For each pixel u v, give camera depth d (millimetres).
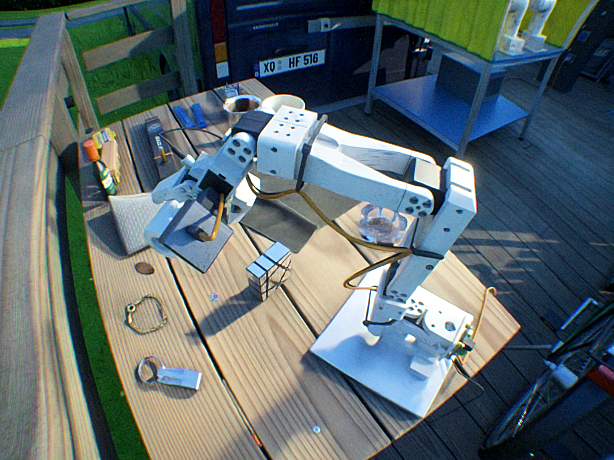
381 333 391
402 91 2133
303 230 547
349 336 420
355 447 334
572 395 516
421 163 246
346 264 510
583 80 3494
